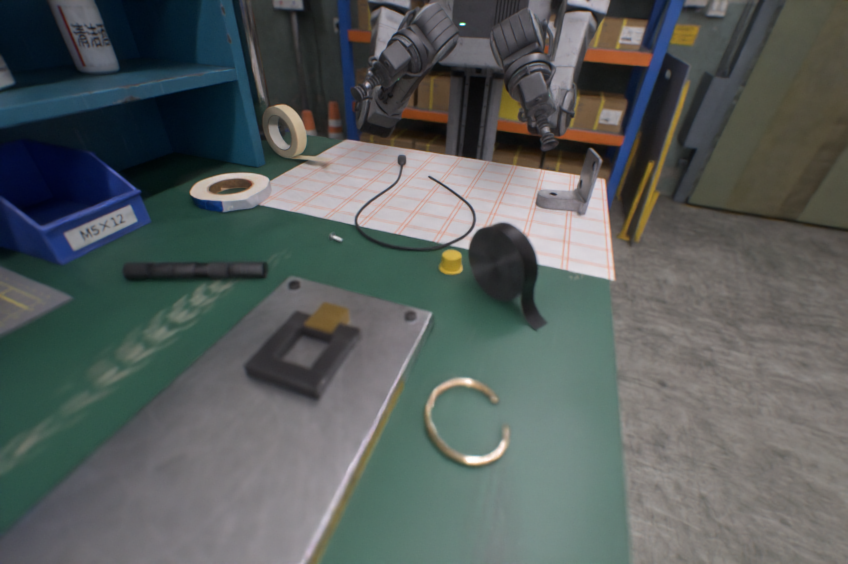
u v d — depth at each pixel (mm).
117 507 191
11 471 217
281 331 279
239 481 203
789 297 1845
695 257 2110
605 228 485
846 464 1161
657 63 1905
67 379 268
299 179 570
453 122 1216
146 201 494
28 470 217
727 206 2615
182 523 186
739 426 1253
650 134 2181
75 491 196
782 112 2288
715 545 969
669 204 2678
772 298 1832
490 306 352
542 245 444
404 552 193
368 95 863
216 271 358
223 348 278
